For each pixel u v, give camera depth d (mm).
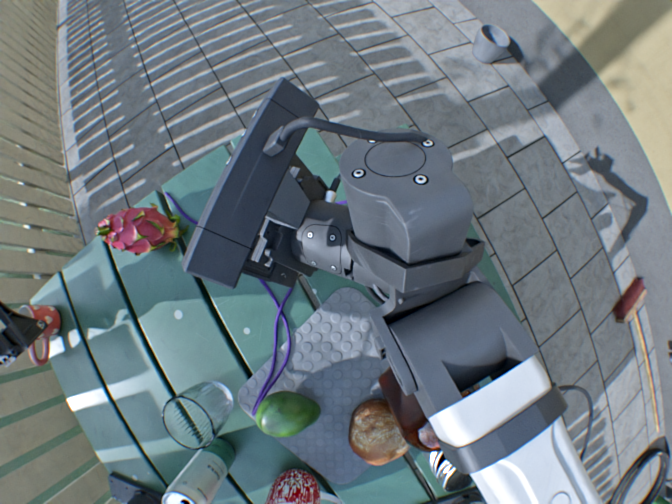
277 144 123
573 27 761
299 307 395
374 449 316
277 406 312
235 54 1205
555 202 1133
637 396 1047
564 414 1056
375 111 1168
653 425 1022
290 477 342
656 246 906
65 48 1257
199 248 127
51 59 1136
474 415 111
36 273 754
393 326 157
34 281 725
